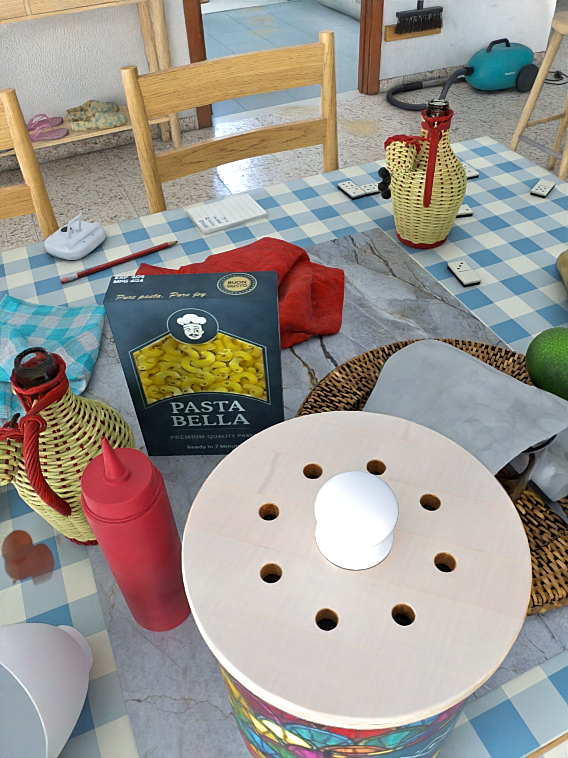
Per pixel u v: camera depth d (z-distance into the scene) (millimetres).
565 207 931
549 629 467
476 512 305
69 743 423
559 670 446
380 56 3232
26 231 2422
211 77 1034
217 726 427
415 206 805
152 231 920
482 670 250
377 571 284
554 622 471
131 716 434
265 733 316
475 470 323
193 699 441
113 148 2965
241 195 979
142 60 2782
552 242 861
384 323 742
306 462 332
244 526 304
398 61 3303
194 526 305
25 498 478
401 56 3291
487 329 727
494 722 423
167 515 399
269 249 767
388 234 889
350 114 3160
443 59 3405
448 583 278
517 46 3243
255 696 280
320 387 642
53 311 783
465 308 757
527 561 284
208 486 322
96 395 671
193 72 1013
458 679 248
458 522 301
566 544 503
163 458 604
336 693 246
